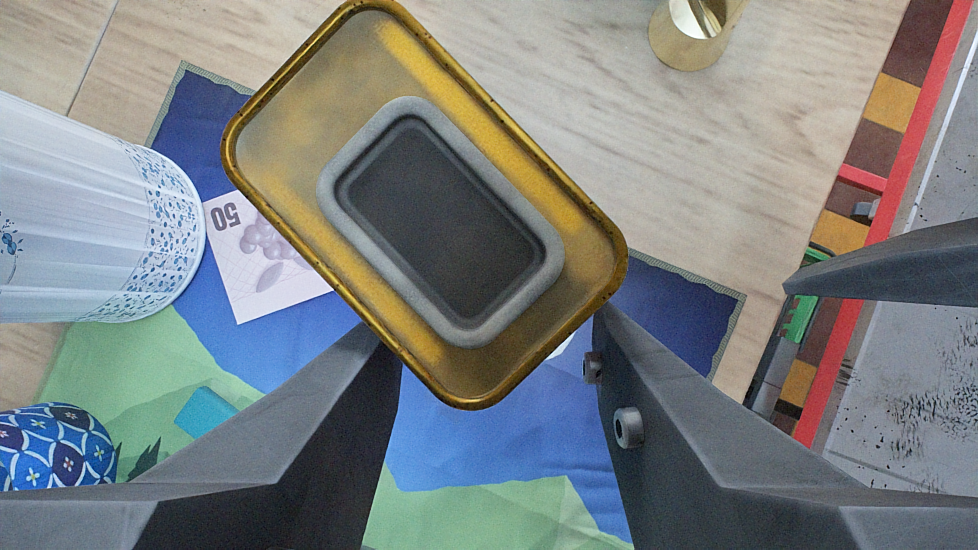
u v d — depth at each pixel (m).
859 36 0.371
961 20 0.342
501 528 0.368
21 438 0.321
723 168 0.371
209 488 0.064
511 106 0.377
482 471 0.369
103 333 0.380
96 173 0.289
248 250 0.377
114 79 0.386
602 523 0.366
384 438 0.113
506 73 0.378
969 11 0.338
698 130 0.372
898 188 0.342
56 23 0.388
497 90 0.377
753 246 0.369
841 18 0.372
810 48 0.372
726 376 0.367
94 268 0.294
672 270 0.369
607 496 0.366
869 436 0.314
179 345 0.378
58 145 0.270
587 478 0.367
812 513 0.055
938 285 0.075
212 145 0.381
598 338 0.120
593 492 0.367
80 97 0.386
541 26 0.378
